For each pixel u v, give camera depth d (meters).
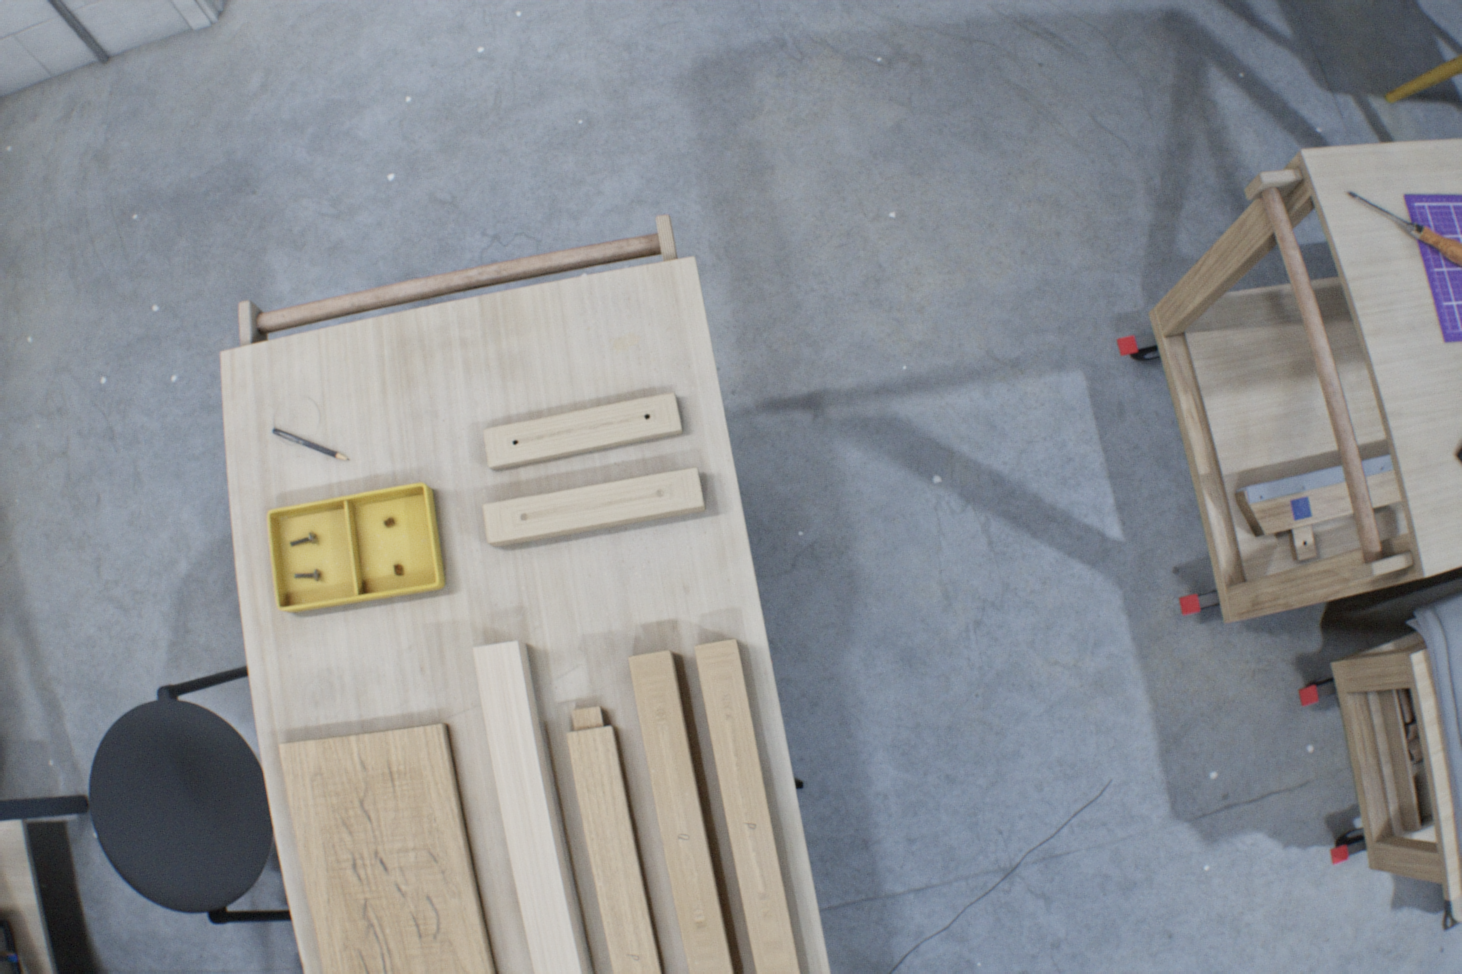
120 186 2.285
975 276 2.218
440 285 1.389
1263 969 1.911
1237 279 1.734
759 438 2.149
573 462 1.302
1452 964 1.890
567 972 1.129
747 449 2.145
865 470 2.135
